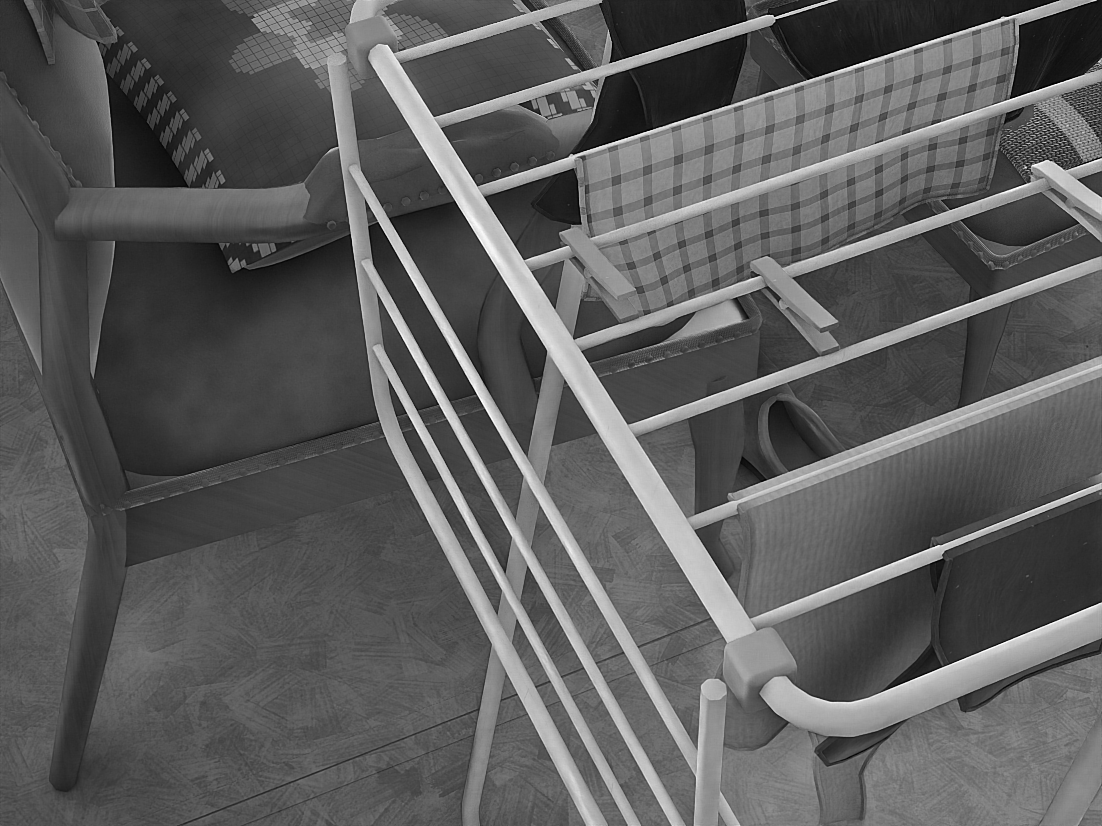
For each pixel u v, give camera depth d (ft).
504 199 5.732
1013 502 3.150
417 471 4.244
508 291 5.148
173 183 5.769
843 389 7.127
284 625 6.525
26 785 6.159
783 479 2.926
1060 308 7.357
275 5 5.739
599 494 6.845
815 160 3.589
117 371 5.429
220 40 5.655
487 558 3.791
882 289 7.446
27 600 6.620
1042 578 2.956
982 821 5.985
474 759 5.723
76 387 4.962
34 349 5.089
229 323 5.450
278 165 5.361
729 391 3.039
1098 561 2.982
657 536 6.720
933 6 3.751
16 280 5.097
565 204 4.055
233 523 5.542
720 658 6.393
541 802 6.070
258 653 6.456
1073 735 6.170
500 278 5.154
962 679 2.679
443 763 6.169
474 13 5.711
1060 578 2.974
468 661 6.413
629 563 6.650
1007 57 3.632
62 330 4.828
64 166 4.618
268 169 5.361
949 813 6.006
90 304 5.002
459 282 5.567
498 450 5.700
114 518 5.347
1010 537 2.853
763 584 3.003
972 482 3.062
